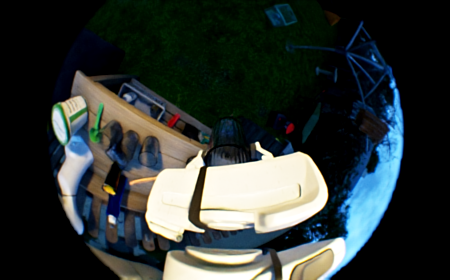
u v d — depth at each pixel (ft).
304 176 0.235
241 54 3.305
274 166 0.309
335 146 5.317
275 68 4.159
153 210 0.231
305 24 2.956
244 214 0.187
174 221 0.203
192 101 3.553
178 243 1.118
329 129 6.243
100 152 0.688
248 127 4.067
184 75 2.963
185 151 1.340
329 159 5.180
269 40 3.239
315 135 6.868
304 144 7.627
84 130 0.431
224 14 2.071
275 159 0.335
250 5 1.937
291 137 8.598
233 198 0.260
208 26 2.217
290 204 0.180
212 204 0.254
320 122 7.041
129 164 1.013
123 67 1.751
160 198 0.278
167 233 0.187
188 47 2.489
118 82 1.154
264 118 5.596
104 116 0.604
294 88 5.440
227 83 3.753
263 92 4.677
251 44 3.139
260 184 0.270
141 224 0.969
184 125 3.089
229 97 4.097
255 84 4.271
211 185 0.307
